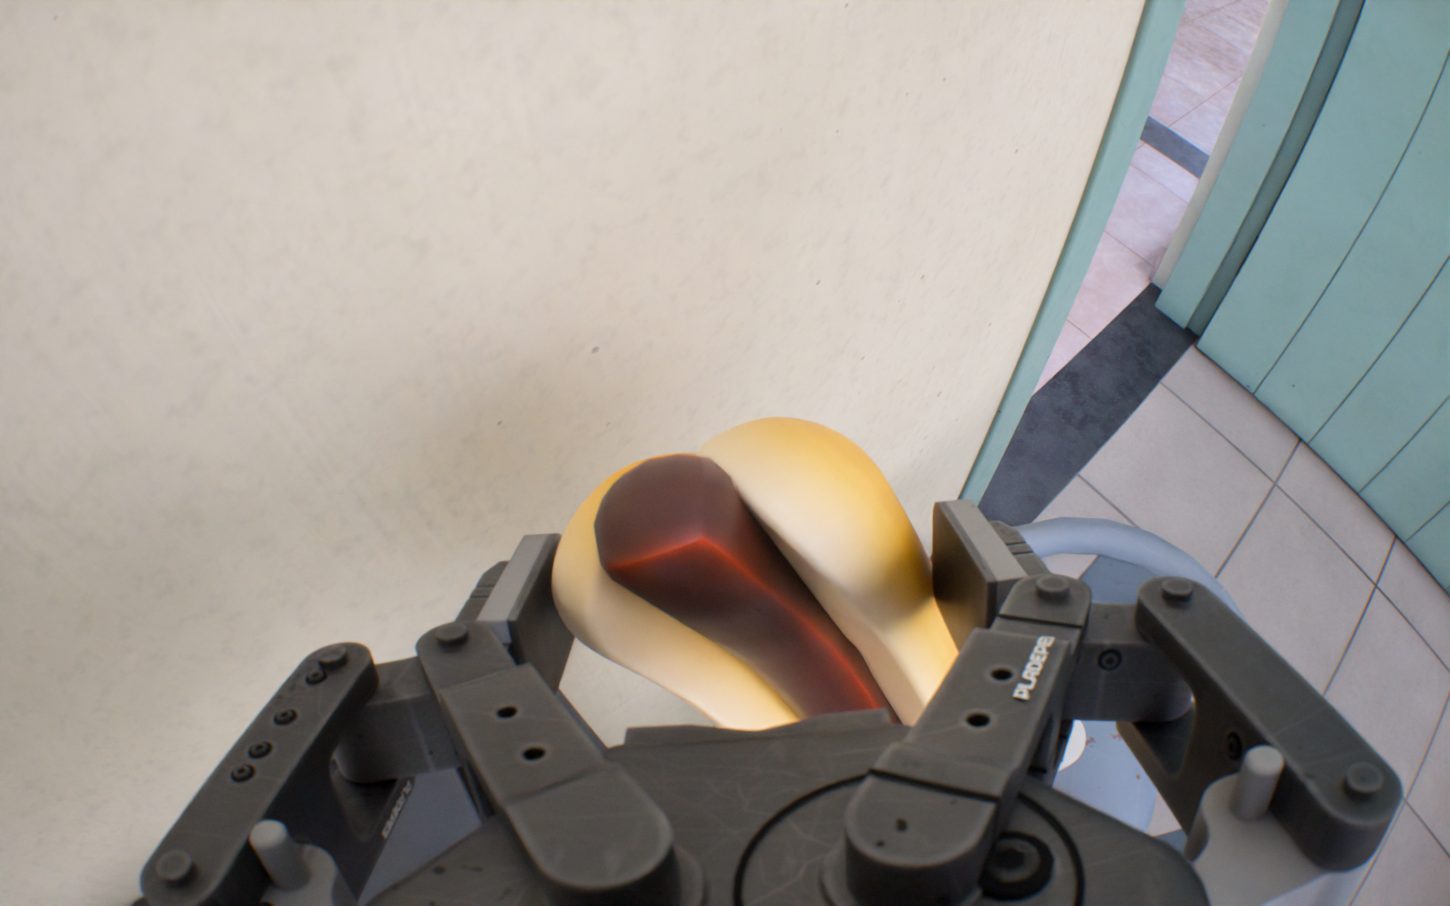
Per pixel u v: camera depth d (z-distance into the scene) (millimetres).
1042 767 91
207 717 181
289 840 70
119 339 105
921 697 169
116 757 159
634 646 137
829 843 70
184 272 109
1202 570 411
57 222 83
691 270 212
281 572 173
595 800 67
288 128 107
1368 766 59
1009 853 64
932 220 289
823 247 250
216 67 90
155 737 168
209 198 104
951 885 58
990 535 133
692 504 113
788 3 165
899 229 276
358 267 137
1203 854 66
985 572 121
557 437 221
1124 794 472
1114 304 1471
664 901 60
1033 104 281
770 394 294
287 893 69
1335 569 1150
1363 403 1125
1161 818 950
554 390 206
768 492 121
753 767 83
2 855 129
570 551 132
